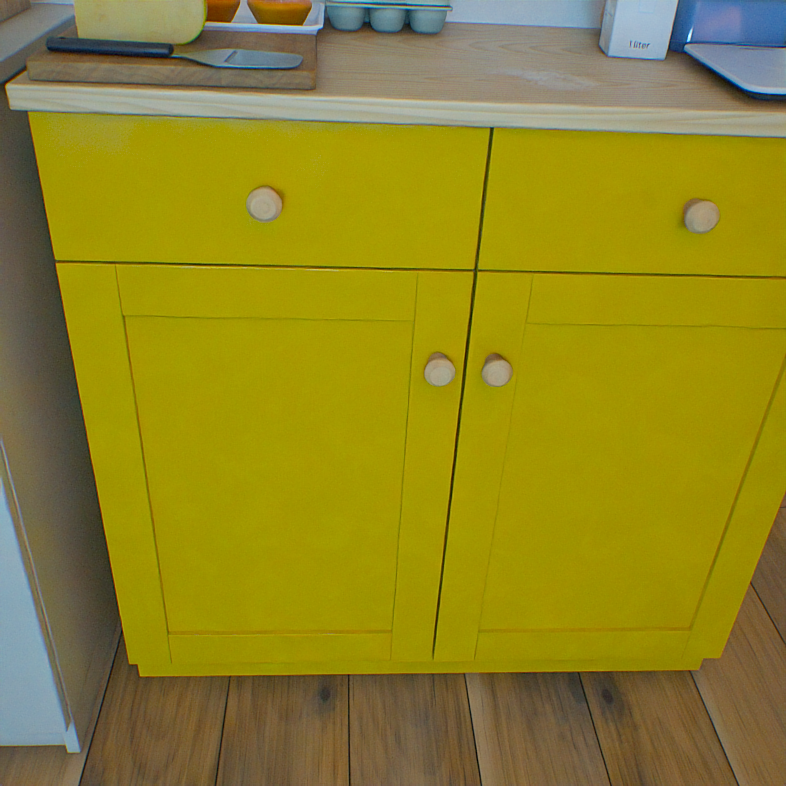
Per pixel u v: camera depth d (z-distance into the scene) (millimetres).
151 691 1251
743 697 1294
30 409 952
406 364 957
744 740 1230
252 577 1127
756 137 827
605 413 1010
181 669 1268
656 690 1297
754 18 1020
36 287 966
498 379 925
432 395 973
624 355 966
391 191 837
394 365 957
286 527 1082
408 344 943
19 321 915
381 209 846
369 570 1132
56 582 1050
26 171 930
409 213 850
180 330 918
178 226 845
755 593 1482
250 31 920
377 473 1041
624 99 815
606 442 1034
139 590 1118
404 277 889
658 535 1125
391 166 823
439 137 810
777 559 1559
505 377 925
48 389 1011
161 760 1158
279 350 938
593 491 1076
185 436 996
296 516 1073
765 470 1062
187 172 815
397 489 1057
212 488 1041
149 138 796
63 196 822
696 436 1036
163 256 861
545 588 1169
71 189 818
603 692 1289
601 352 962
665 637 1227
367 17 1066
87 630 1186
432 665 1294
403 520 1075
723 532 1125
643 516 1105
